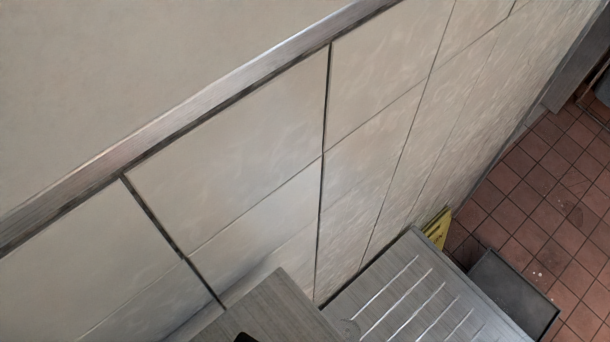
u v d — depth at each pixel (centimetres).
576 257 225.6
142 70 20.4
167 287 38.6
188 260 38.8
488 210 233.4
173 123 24.6
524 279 202.0
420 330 112.6
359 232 83.5
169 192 28.9
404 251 123.2
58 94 17.7
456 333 113.3
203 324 53.5
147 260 32.6
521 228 230.4
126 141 22.7
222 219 37.6
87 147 20.9
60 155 19.9
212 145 29.0
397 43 39.2
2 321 24.0
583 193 246.3
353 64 35.9
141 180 25.9
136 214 27.7
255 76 27.4
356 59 35.7
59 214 22.7
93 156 21.6
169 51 20.9
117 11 17.3
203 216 34.7
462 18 46.5
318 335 48.6
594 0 101.3
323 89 35.1
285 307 49.7
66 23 15.9
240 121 29.6
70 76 17.6
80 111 19.2
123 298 33.8
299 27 27.4
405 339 111.0
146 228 29.7
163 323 43.7
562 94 260.4
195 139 27.2
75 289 27.9
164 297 39.6
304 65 30.7
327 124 40.2
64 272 25.8
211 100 25.8
